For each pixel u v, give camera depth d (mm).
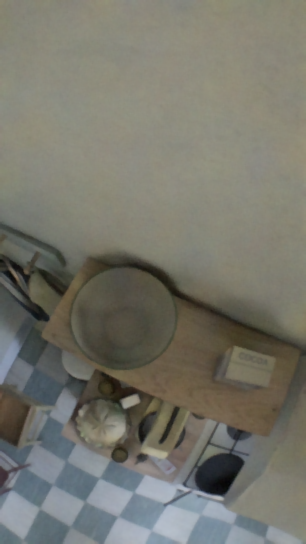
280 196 286
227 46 168
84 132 338
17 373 2196
